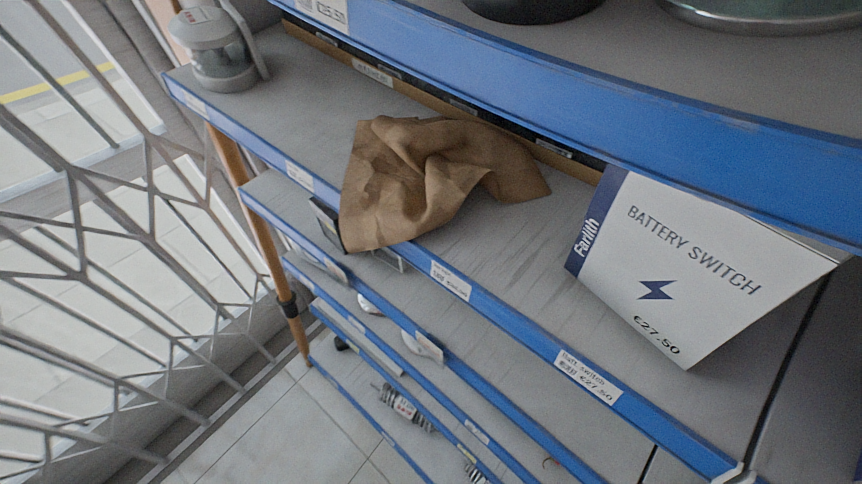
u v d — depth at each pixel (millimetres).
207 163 1148
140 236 1129
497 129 625
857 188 190
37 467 1302
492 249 518
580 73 229
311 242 888
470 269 501
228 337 1727
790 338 442
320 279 1175
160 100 1101
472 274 497
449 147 585
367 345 1343
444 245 525
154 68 1048
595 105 234
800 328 459
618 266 418
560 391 685
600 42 249
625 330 448
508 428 924
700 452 393
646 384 416
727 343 439
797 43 232
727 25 240
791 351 442
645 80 225
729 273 327
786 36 236
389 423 1478
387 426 1473
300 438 1703
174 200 1142
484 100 278
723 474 388
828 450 387
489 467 1150
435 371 1002
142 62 1040
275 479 1630
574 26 261
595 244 429
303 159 634
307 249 916
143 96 1073
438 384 984
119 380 1311
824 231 203
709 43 239
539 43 253
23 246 961
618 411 433
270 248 1275
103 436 1542
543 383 693
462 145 589
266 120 694
